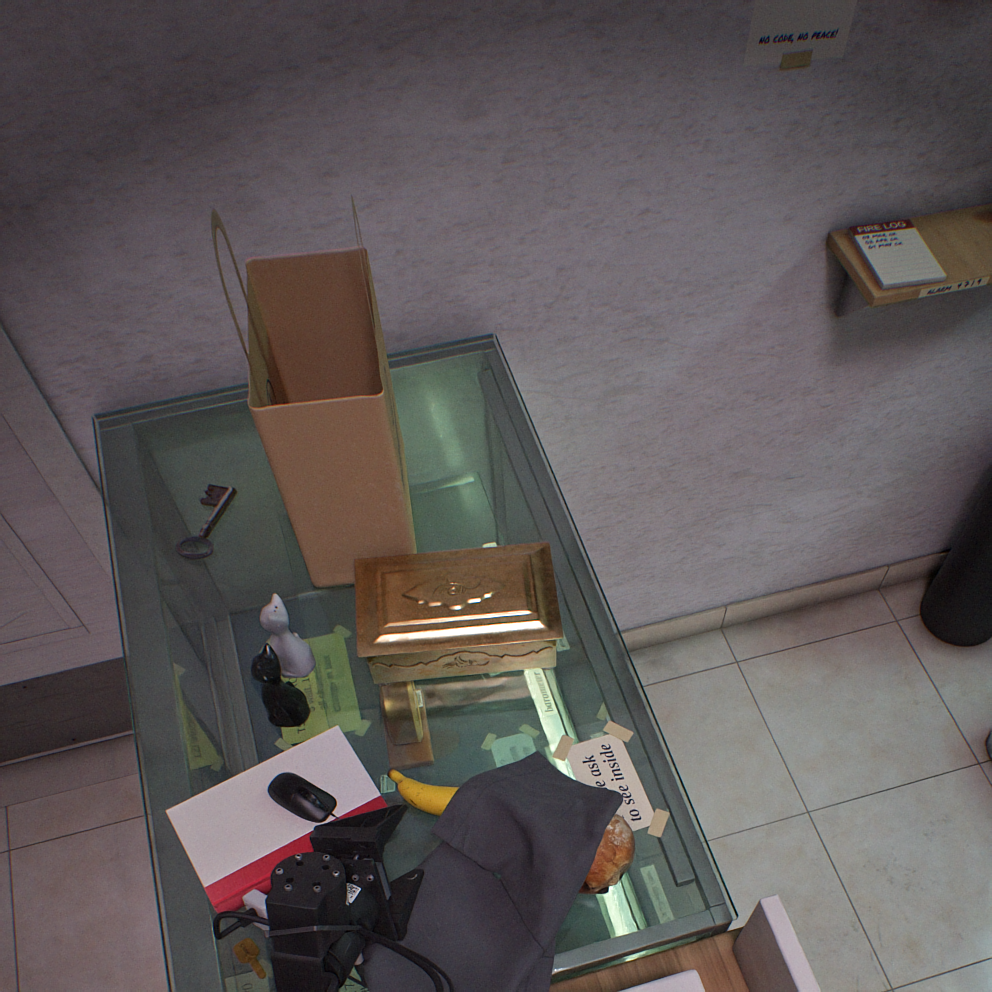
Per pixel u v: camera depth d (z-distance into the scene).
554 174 1.217
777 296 1.493
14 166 1.023
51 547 1.627
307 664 1.080
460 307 1.346
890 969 1.932
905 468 1.979
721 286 1.445
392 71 1.056
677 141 1.225
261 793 0.998
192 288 1.207
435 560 1.076
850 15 1.140
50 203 1.069
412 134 1.123
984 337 1.707
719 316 1.494
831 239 1.412
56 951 1.940
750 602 2.240
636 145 1.214
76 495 1.415
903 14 1.157
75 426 1.329
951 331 1.670
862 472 1.948
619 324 1.451
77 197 1.072
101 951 1.940
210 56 0.989
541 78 1.109
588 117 1.165
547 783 1.019
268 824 0.983
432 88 1.084
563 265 1.335
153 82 0.994
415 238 1.237
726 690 2.226
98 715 2.061
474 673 1.090
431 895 0.966
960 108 1.294
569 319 1.417
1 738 2.031
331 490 1.014
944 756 2.151
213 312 1.244
